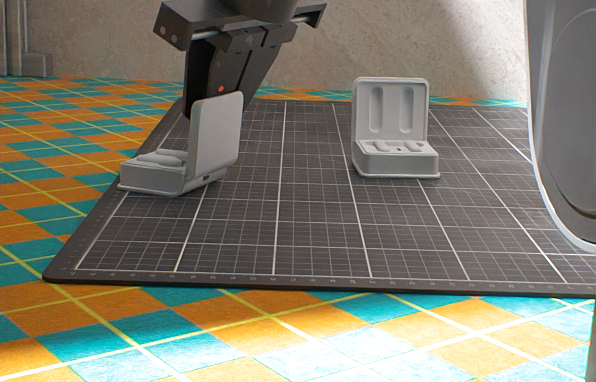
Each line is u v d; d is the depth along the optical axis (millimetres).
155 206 624
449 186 704
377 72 1163
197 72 666
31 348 410
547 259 544
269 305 468
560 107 227
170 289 485
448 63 1149
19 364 394
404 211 633
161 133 861
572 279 512
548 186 236
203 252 535
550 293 491
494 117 1005
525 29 246
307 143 840
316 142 845
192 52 648
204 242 553
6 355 402
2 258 523
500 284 500
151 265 511
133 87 1144
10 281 489
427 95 769
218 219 600
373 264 525
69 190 668
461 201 663
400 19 1146
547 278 512
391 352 419
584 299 491
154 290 483
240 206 631
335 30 1159
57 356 403
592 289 498
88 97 1061
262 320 449
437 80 1155
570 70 222
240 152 794
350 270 514
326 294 486
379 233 582
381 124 772
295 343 425
